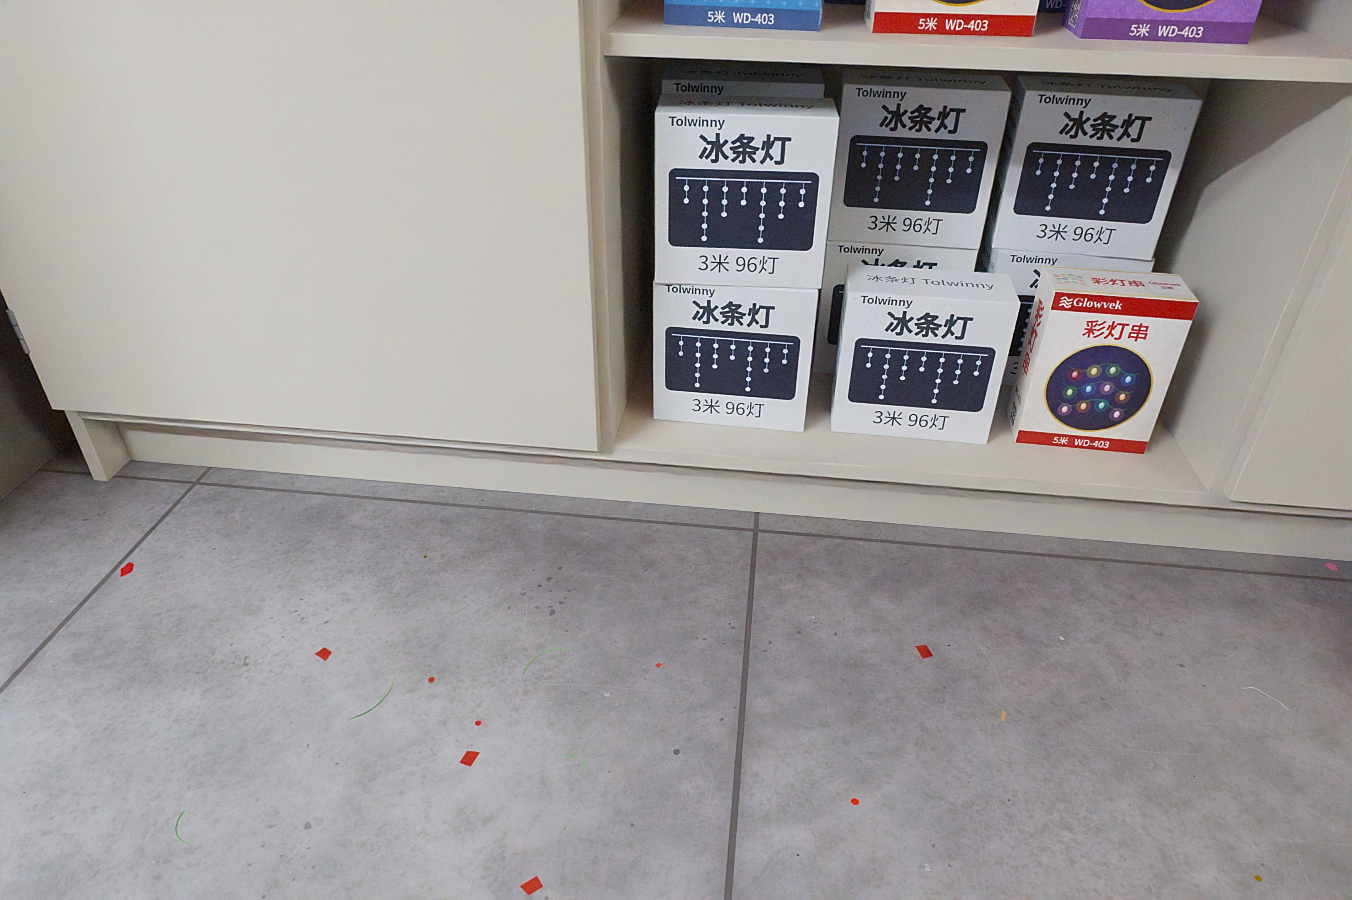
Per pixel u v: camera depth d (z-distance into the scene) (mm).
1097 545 910
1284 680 767
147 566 868
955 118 837
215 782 673
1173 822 655
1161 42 677
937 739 713
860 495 920
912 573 872
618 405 888
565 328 790
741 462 866
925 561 887
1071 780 683
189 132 732
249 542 898
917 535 920
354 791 668
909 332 830
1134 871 624
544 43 662
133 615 814
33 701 733
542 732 714
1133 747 709
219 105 716
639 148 896
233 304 816
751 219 787
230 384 866
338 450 968
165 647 783
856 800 666
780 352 853
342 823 646
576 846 634
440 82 686
